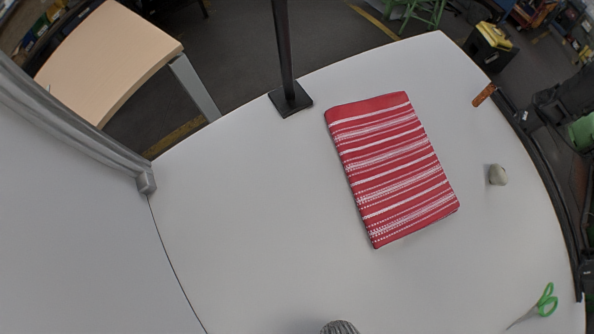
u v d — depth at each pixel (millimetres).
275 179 330
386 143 333
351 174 315
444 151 338
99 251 163
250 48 1422
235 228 309
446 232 296
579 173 1029
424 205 299
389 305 267
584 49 1704
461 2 1725
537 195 302
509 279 257
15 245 58
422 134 328
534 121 284
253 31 1491
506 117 357
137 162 295
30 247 74
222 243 302
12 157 75
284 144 348
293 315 268
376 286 277
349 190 322
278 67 1346
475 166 328
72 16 732
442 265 280
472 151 337
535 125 286
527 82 1371
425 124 355
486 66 1305
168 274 270
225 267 291
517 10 1692
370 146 332
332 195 321
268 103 373
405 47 420
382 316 262
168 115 1265
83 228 153
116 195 241
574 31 1853
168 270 276
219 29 1531
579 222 885
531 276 250
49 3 621
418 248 291
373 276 282
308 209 315
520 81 1366
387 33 1464
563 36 2177
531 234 278
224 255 297
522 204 299
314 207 316
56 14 681
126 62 468
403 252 291
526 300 235
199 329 249
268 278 286
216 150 348
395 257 289
